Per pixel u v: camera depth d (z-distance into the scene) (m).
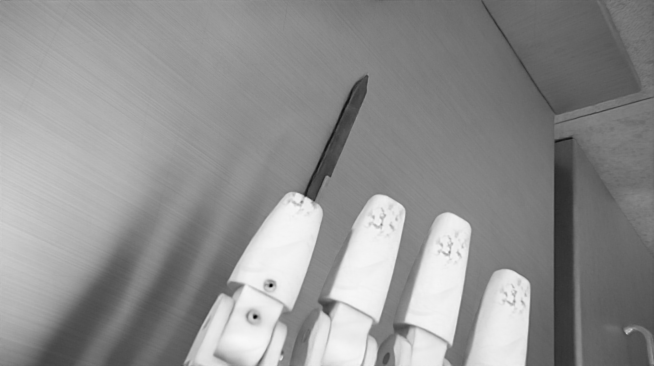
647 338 0.629
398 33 0.377
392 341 0.105
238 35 0.252
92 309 0.173
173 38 0.222
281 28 0.278
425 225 0.348
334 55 0.310
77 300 0.170
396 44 0.371
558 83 0.589
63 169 0.176
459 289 0.112
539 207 0.525
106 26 0.199
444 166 0.387
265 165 0.247
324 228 0.270
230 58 0.245
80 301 0.171
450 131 0.408
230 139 0.234
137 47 0.208
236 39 0.251
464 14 0.481
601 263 0.650
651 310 0.799
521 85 0.563
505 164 0.480
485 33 0.513
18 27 0.175
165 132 0.209
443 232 0.117
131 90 0.202
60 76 0.182
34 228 0.165
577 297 0.559
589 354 0.542
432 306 0.106
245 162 0.238
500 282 0.118
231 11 0.252
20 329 0.157
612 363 0.594
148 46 0.212
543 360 0.449
